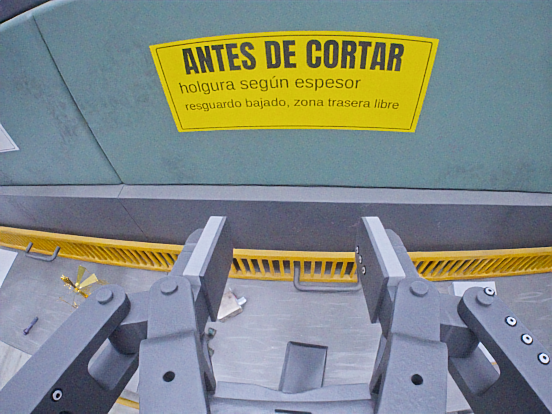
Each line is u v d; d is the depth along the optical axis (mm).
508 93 261
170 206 440
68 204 465
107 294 67
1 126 344
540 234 431
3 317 522
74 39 246
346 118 319
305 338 507
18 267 624
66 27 234
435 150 342
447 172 369
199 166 400
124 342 69
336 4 221
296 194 414
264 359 484
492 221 410
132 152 384
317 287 497
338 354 482
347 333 507
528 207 374
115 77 288
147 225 493
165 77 289
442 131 317
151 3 223
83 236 563
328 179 402
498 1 188
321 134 341
